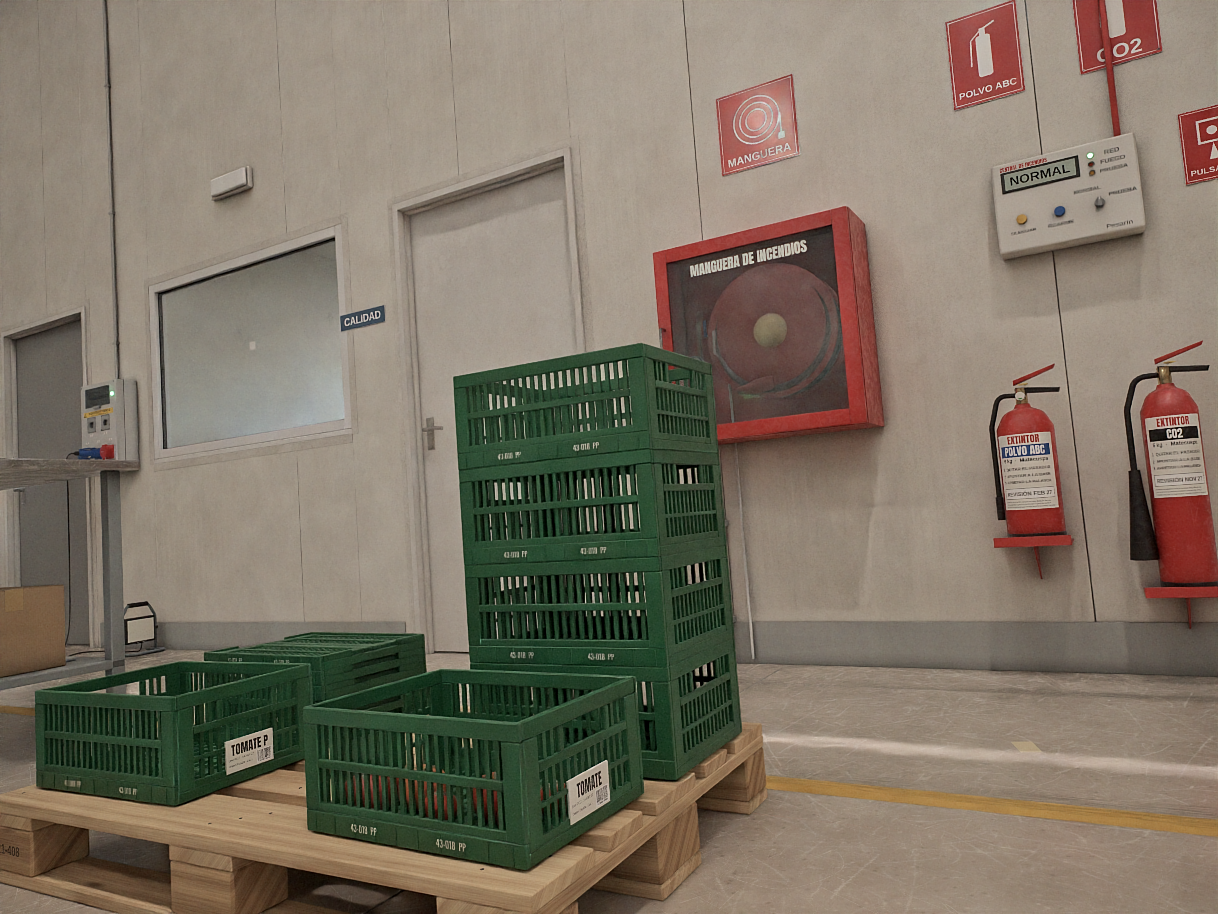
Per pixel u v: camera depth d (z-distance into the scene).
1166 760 1.734
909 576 2.827
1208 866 1.260
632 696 1.303
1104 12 2.570
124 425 4.963
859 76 2.960
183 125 4.900
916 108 2.861
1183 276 2.473
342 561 4.157
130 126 5.163
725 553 1.631
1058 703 2.234
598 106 3.493
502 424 1.544
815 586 2.984
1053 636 2.606
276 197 4.479
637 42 3.410
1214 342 2.432
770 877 1.322
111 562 2.623
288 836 1.245
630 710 1.294
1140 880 1.230
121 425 4.948
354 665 1.834
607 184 3.460
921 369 2.827
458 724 1.112
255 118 4.582
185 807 1.421
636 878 1.287
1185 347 2.366
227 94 4.707
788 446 3.047
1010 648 2.664
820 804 1.620
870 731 2.094
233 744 1.525
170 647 4.809
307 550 4.283
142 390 5.026
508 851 1.064
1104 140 2.510
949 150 2.804
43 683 3.896
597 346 3.462
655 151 3.354
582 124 3.530
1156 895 1.183
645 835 1.236
